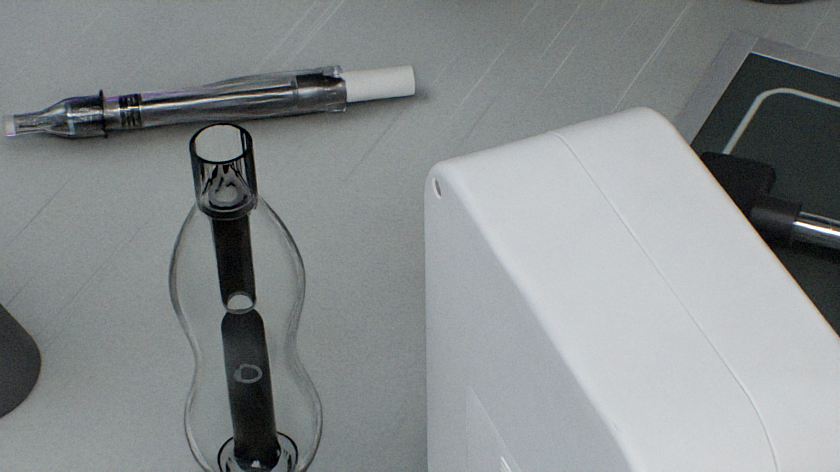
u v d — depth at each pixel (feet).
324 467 1.768
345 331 1.878
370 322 1.884
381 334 1.873
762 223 1.868
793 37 2.134
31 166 2.057
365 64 2.139
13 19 2.224
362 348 1.862
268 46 2.168
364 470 1.764
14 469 1.785
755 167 1.917
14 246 1.978
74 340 1.888
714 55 2.120
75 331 1.896
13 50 2.187
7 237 1.987
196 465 1.777
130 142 2.074
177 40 2.183
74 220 1.999
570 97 2.086
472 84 2.108
